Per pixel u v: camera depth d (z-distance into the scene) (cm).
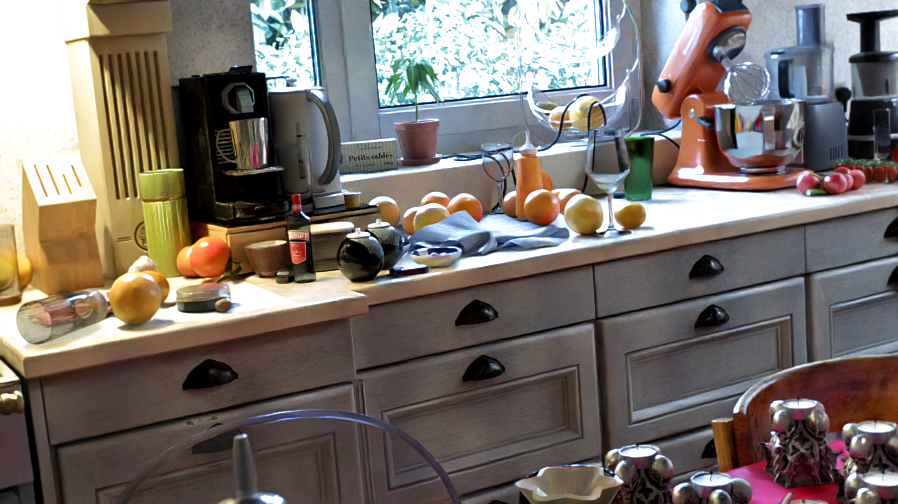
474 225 241.0
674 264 238.9
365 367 206.6
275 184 233.8
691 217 251.5
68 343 176.1
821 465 136.9
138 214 231.9
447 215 241.1
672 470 124.9
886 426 129.6
